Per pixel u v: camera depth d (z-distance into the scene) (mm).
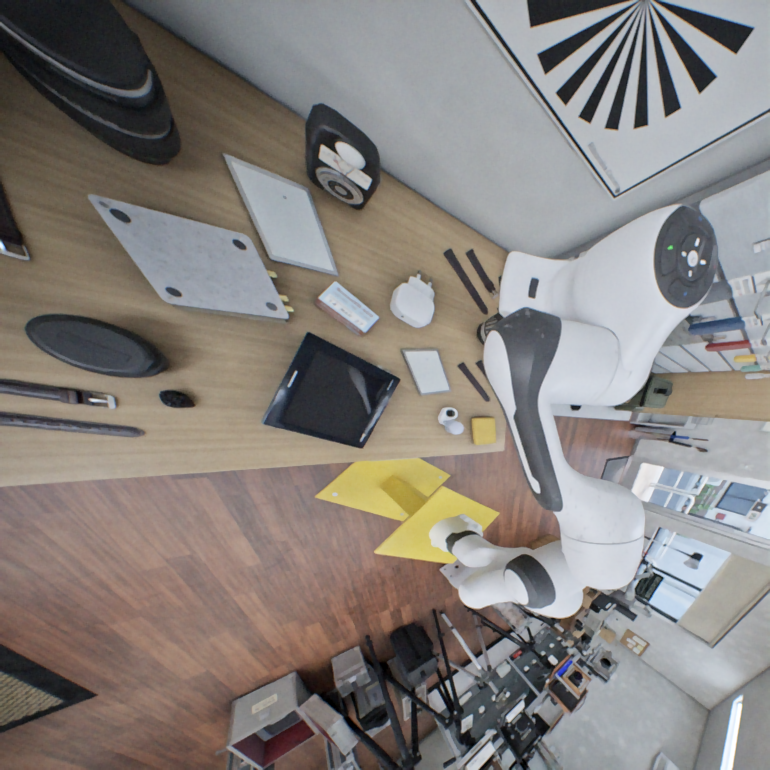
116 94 169
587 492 251
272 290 285
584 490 250
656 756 2993
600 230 398
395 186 335
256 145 258
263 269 274
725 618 3077
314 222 302
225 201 261
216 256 253
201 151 241
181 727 1153
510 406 231
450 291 435
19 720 811
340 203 311
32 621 740
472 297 462
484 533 2003
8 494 627
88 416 265
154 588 881
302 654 1401
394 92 241
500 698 1683
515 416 229
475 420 570
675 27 183
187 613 975
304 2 190
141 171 227
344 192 291
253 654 1219
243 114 246
